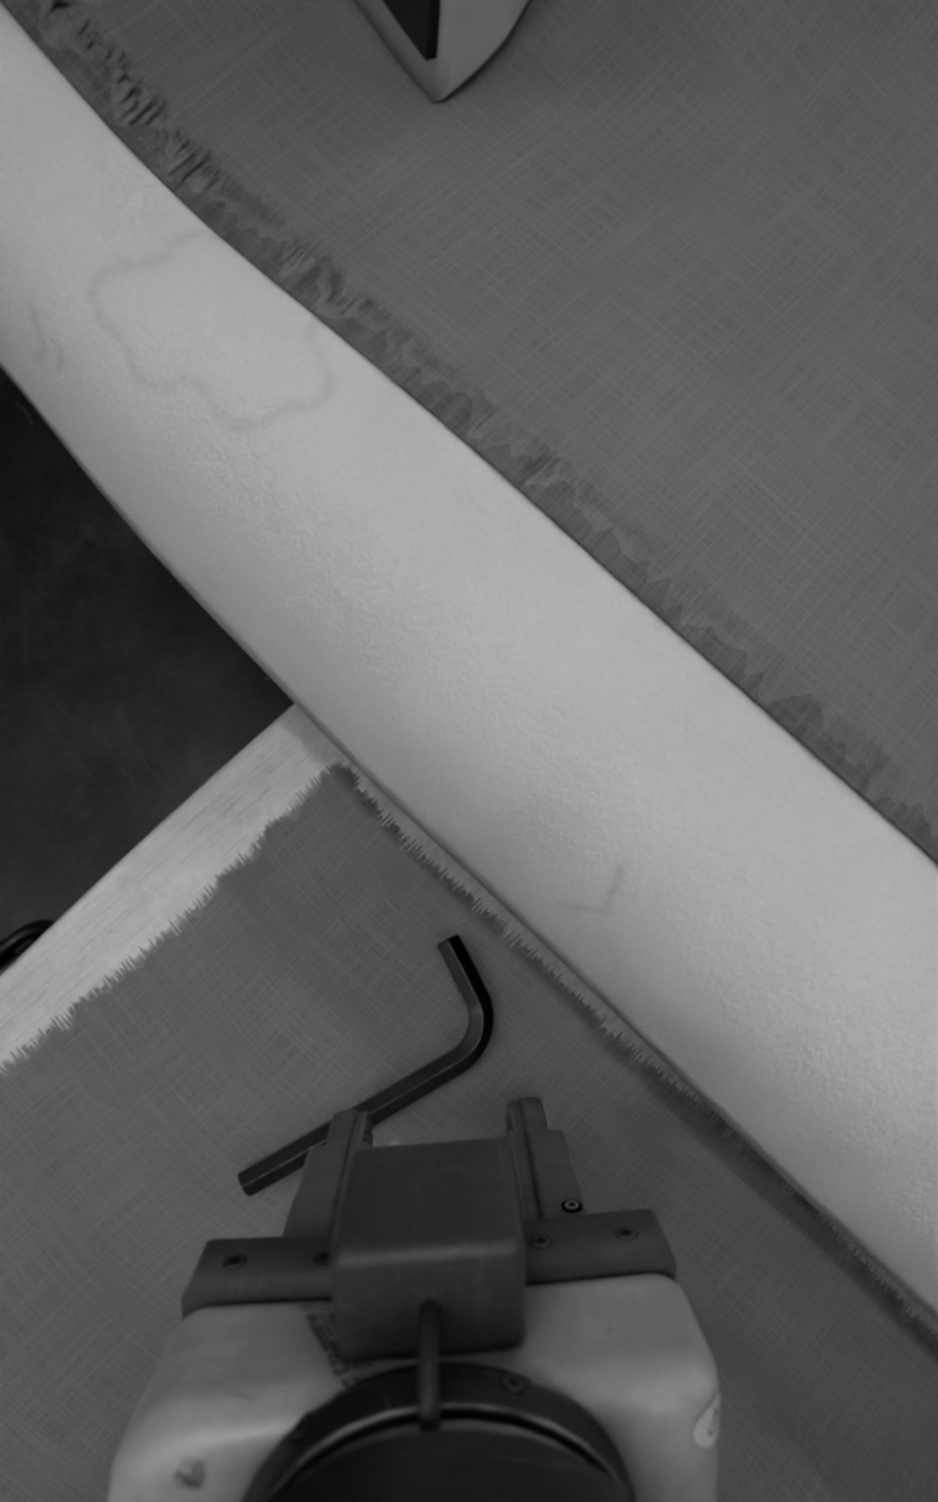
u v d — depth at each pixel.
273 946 0.339
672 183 0.251
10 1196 0.305
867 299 0.255
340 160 0.233
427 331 0.226
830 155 0.264
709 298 0.244
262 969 0.337
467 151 0.240
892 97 0.272
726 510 0.231
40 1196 0.306
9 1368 0.296
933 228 0.266
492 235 0.236
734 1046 0.222
